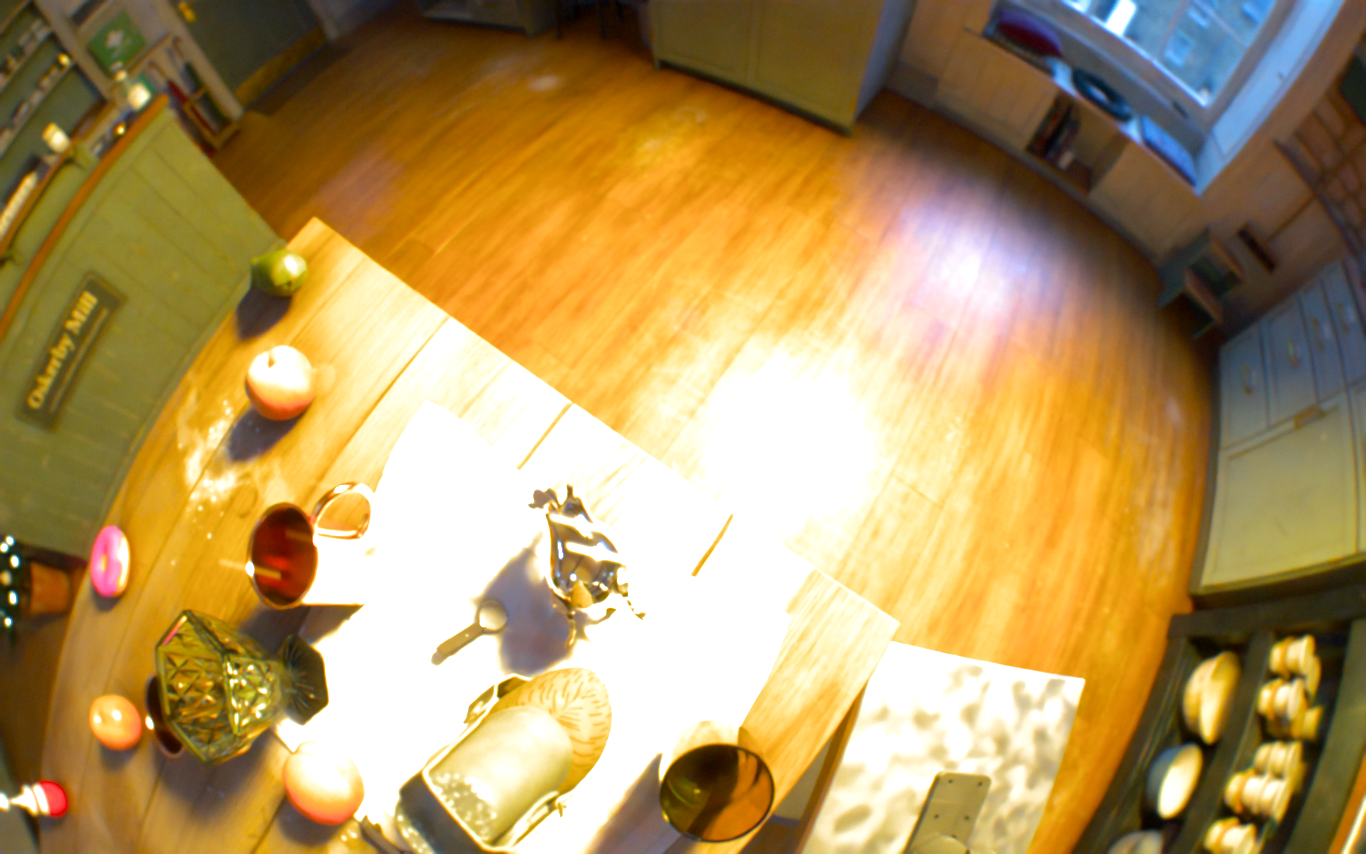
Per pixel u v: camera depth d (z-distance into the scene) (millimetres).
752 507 1196
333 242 544
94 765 276
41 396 756
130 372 1120
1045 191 1574
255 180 1864
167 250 1074
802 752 331
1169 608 973
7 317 535
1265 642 514
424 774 149
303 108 2082
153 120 770
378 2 2482
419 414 447
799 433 1256
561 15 2085
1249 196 820
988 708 371
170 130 852
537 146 1700
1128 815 678
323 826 303
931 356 1317
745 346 1350
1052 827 794
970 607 1069
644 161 1632
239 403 468
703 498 410
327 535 329
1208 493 1061
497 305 1439
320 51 2418
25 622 1022
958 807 328
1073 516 1122
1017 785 334
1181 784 617
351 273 521
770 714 345
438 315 488
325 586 316
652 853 304
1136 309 1360
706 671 360
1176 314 1350
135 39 1112
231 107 2116
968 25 1289
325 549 318
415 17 2391
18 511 716
